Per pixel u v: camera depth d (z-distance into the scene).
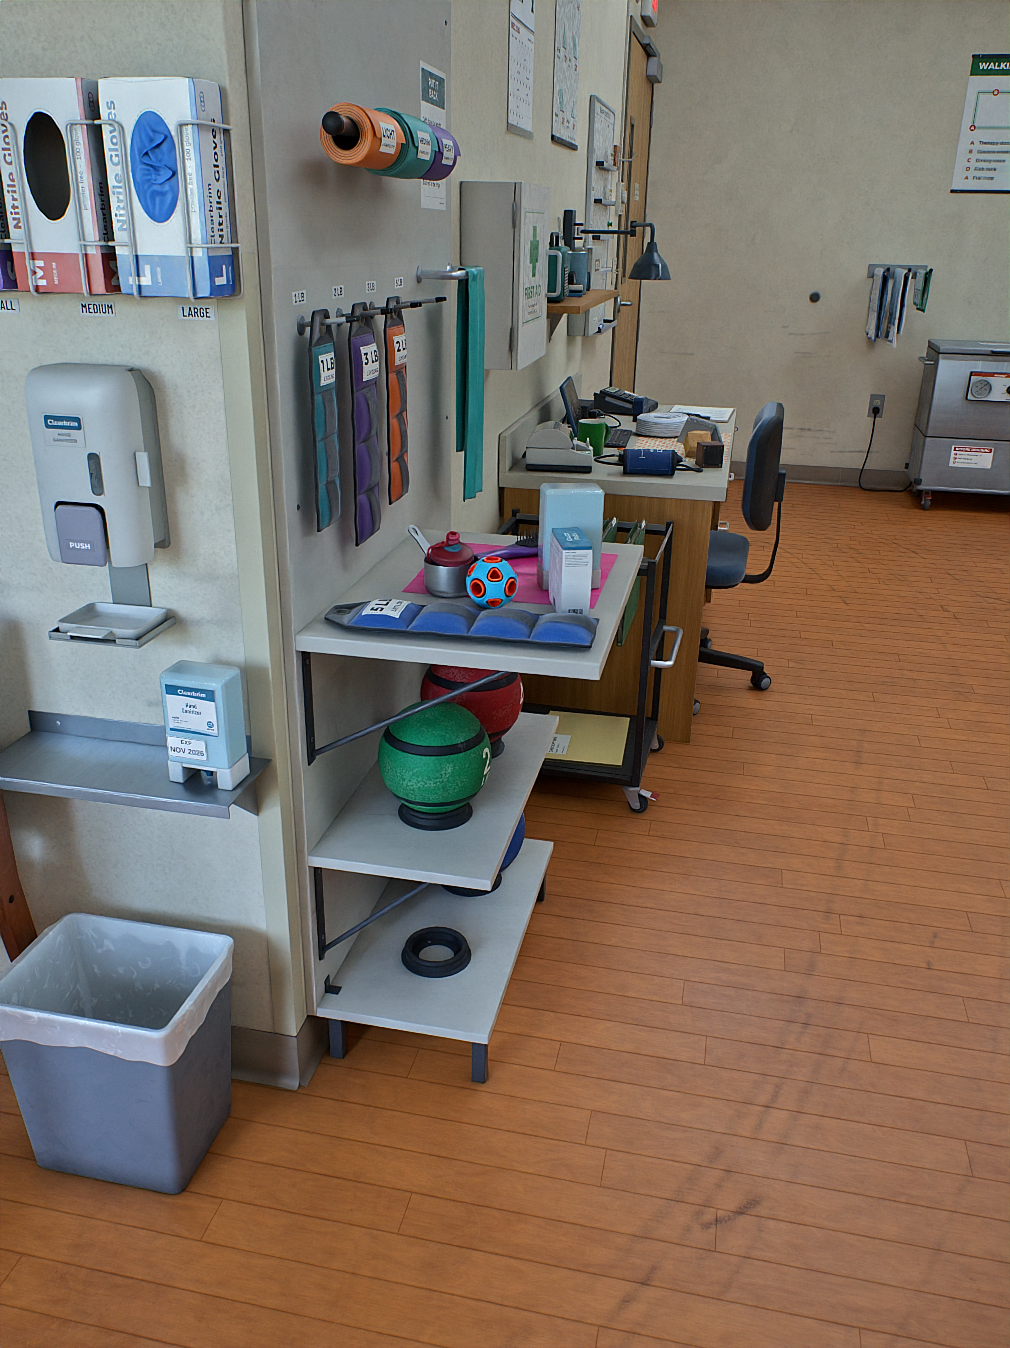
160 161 1.248
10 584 1.603
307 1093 1.838
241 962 1.783
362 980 1.919
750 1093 1.856
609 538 2.709
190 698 1.480
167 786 1.533
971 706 3.389
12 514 1.557
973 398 5.444
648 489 2.864
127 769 1.578
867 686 3.522
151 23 1.269
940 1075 1.904
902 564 4.820
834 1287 1.518
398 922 2.080
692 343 6.182
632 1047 1.955
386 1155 1.719
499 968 1.957
